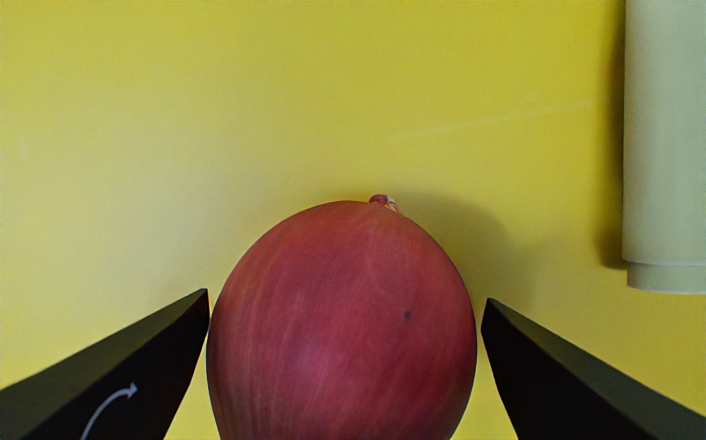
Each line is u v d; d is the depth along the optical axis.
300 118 0.136
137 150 0.133
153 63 0.132
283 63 0.134
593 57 0.140
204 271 0.138
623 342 0.149
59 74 0.130
